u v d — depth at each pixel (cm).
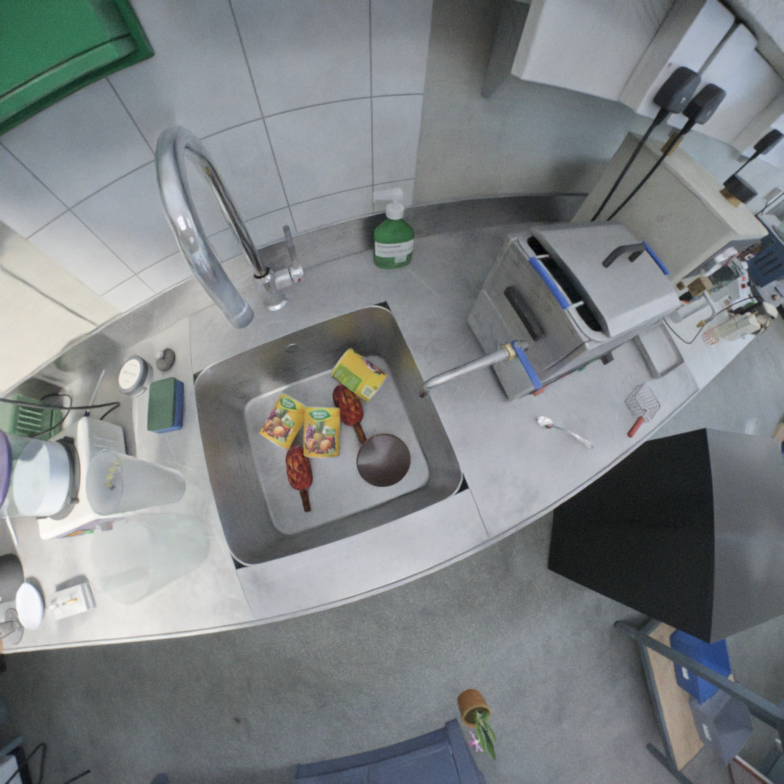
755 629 85.2
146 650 90.4
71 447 28.9
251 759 74.7
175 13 10.0
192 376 44.2
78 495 27.0
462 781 54.1
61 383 41.4
